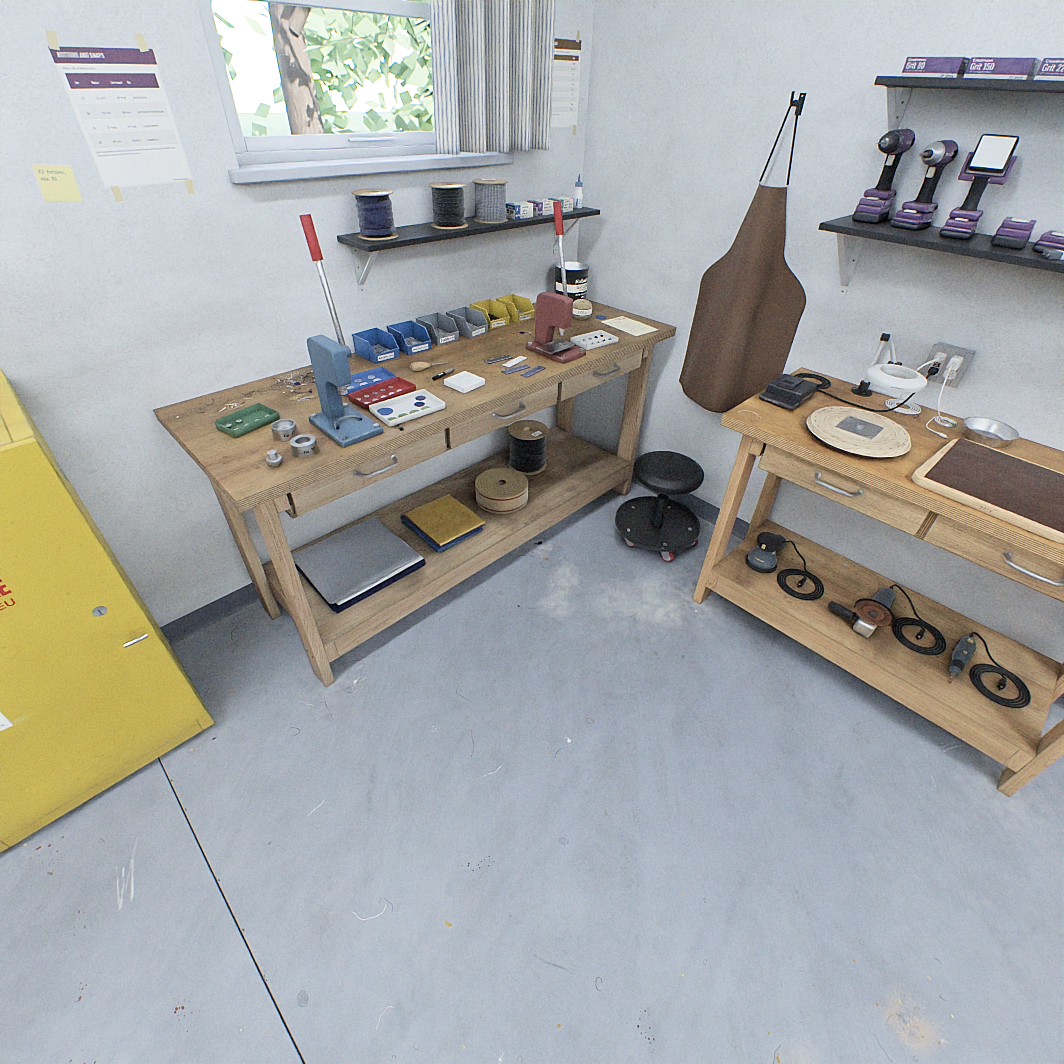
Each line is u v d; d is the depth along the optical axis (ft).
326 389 5.011
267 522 4.802
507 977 4.319
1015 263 4.420
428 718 6.098
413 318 7.086
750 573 7.074
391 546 7.011
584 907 4.712
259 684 6.379
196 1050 3.923
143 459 5.594
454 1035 4.038
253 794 5.387
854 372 6.495
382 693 6.333
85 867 4.830
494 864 4.960
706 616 7.399
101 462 5.336
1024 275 5.066
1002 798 5.531
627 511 8.721
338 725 6.000
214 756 5.679
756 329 6.983
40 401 4.778
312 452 4.812
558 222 6.098
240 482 4.484
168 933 4.472
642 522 8.511
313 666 6.347
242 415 5.328
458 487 8.420
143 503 5.794
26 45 3.778
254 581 6.819
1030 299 5.108
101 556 4.201
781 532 7.758
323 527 7.632
